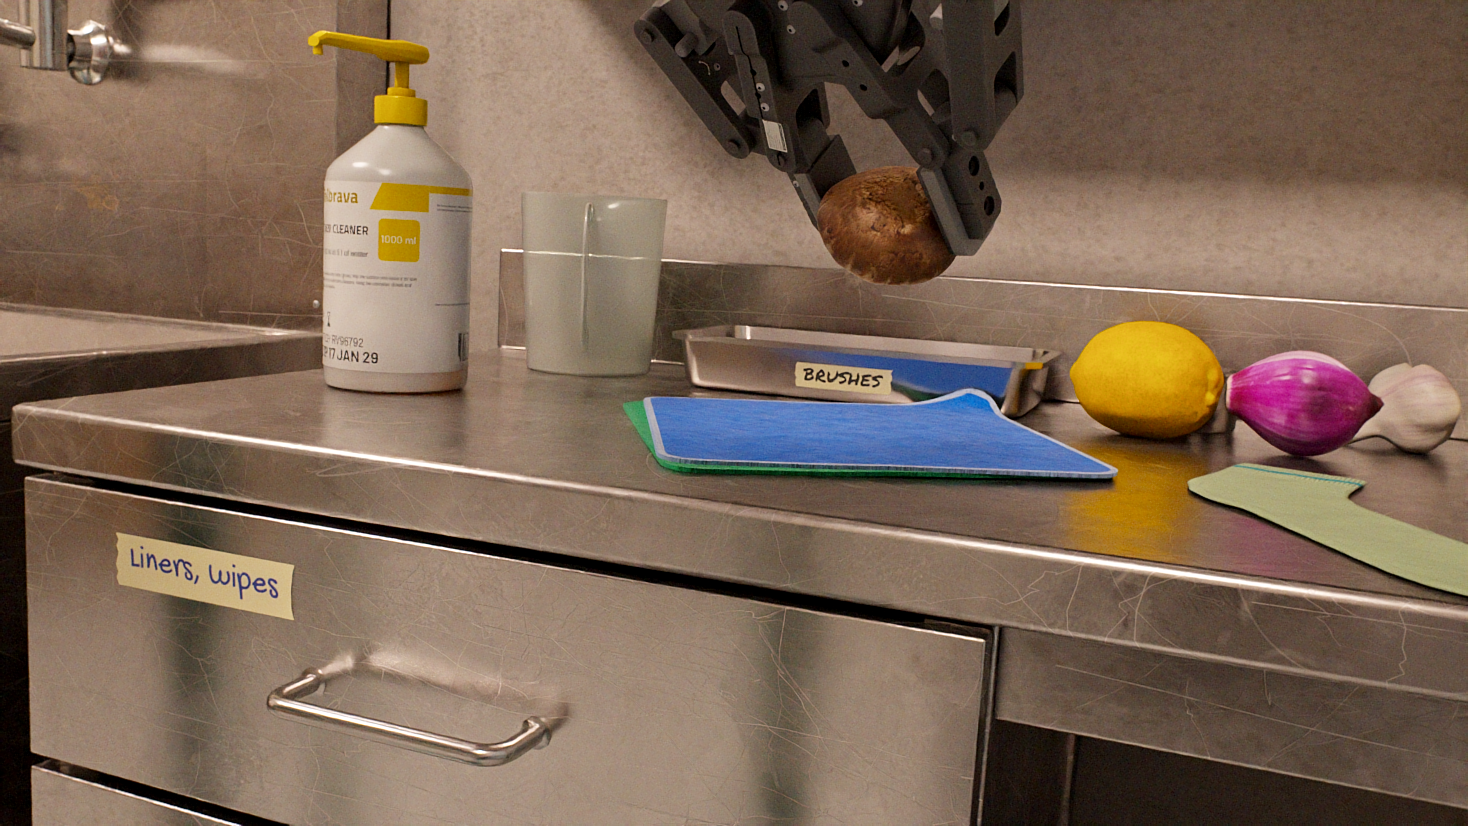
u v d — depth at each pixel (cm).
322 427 66.8
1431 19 86.3
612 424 73.1
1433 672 43.5
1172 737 49.3
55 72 124.9
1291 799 95.1
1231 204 92.3
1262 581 45.4
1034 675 51.2
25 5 116.0
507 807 59.1
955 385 84.8
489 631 58.5
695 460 60.5
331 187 80.2
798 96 41.7
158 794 69.0
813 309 102.7
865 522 51.2
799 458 62.3
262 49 114.8
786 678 52.9
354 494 60.6
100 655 68.5
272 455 62.3
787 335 101.2
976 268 100.0
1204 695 48.7
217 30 116.6
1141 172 94.5
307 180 114.5
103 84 122.7
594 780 57.1
